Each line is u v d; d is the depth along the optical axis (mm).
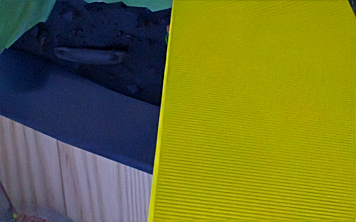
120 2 158
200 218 54
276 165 60
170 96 67
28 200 462
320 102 70
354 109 70
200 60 74
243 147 62
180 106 66
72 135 159
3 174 457
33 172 454
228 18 83
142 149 163
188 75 71
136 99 170
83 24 160
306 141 64
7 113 157
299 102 69
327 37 82
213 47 77
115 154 161
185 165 59
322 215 56
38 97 161
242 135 64
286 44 80
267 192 57
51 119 159
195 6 85
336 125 67
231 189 57
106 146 161
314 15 87
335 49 80
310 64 76
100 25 160
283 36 81
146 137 166
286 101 69
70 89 165
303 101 70
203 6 85
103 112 165
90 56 161
